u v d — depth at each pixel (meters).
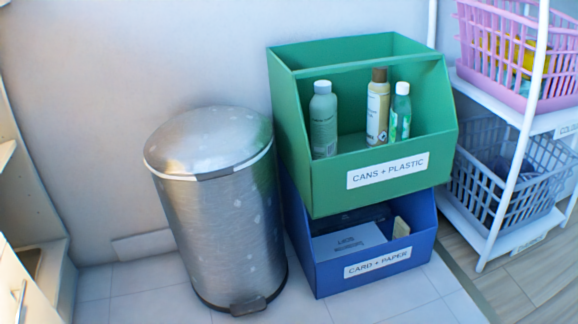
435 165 0.808
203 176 0.664
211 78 0.898
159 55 0.829
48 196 0.911
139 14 0.763
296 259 1.087
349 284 0.960
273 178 0.818
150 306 0.967
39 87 0.769
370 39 0.924
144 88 0.861
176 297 0.993
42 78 0.761
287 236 1.171
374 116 0.940
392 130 0.849
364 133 1.068
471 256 1.019
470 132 1.174
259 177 0.754
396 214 1.170
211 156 0.687
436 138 0.764
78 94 0.814
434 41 0.969
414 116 0.936
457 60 0.975
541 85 0.776
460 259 1.017
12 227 0.902
